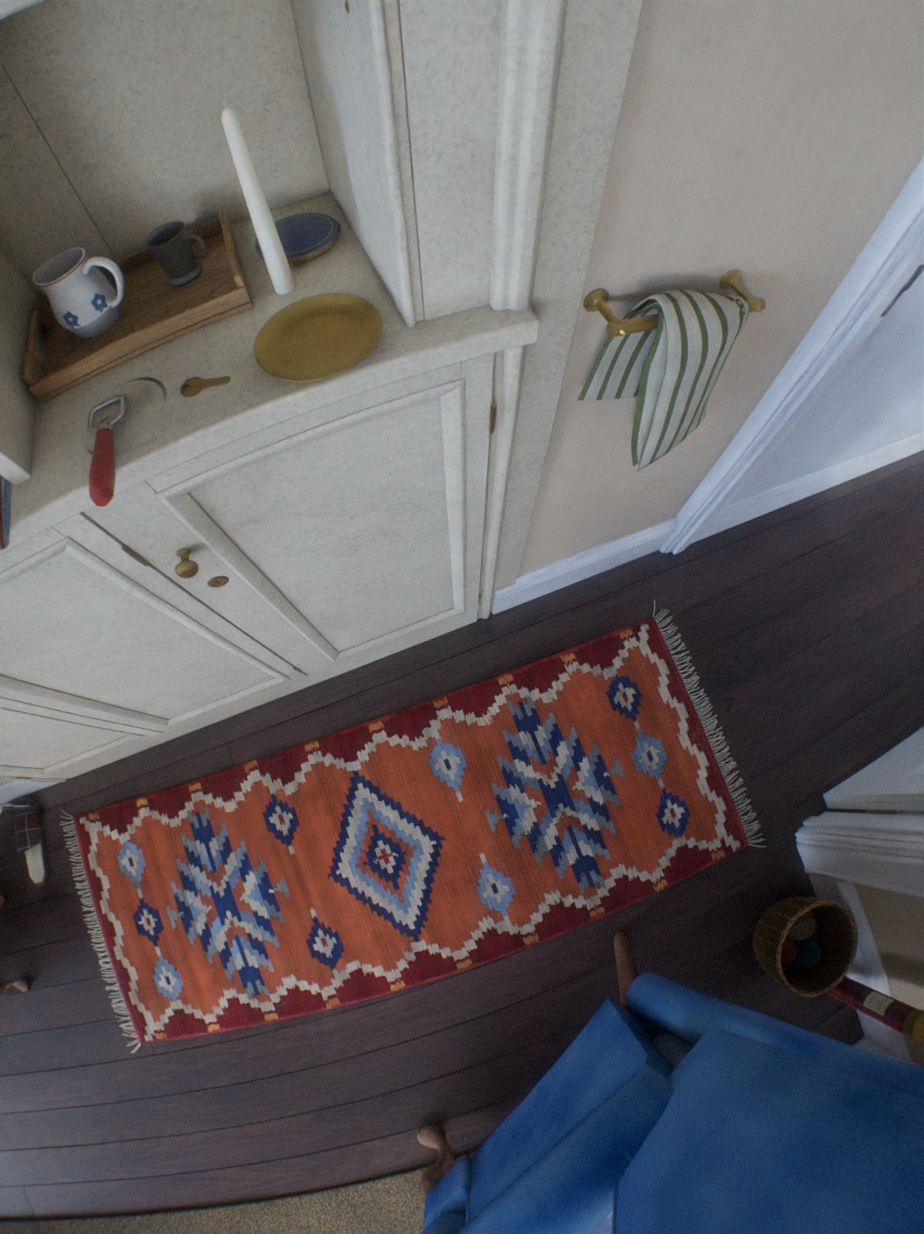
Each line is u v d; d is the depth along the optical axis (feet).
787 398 2.580
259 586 2.399
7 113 0.901
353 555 2.579
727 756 4.165
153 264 1.565
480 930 3.748
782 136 1.075
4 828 3.904
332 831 3.998
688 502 3.973
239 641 2.896
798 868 3.839
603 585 4.642
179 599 2.193
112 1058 3.281
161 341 1.427
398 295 1.360
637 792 4.080
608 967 3.650
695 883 3.844
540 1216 1.470
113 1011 3.432
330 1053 3.419
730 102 0.952
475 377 1.669
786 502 4.812
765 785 4.077
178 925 3.713
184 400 1.359
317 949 3.693
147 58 0.969
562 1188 1.538
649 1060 2.028
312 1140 3.141
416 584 3.264
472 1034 3.489
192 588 2.160
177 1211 2.775
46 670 2.236
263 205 1.182
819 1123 1.045
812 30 0.752
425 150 0.924
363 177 1.151
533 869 3.904
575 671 4.386
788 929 3.230
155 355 1.427
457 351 1.441
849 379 2.729
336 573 2.684
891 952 2.930
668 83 0.883
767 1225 0.858
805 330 2.167
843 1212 0.738
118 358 1.404
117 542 1.650
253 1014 3.488
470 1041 3.469
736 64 0.843
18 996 3.390
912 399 3.507
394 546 2.669
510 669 4.416
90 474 1.182
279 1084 3.307
